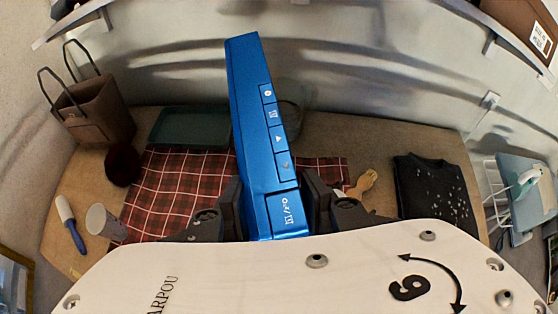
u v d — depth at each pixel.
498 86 0.430
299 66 0.572
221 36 0.511
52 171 0.505
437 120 0.640
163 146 0.599
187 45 0.535
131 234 0.461
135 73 0.619
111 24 0.447
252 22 0.473
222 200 0.087
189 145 0.583
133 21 0.453
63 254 0.394
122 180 0.492
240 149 0.119
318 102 0.673
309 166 0.569
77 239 0.410
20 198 0.328
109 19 0.428
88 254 0.412
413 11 0.366
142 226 0.476
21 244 0.289
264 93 0.131
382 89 0.589
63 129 0.555
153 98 0.719
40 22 0.289
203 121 0.665
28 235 0.337
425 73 0.504
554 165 0.596
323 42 0.499
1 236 0.196
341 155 0.587
